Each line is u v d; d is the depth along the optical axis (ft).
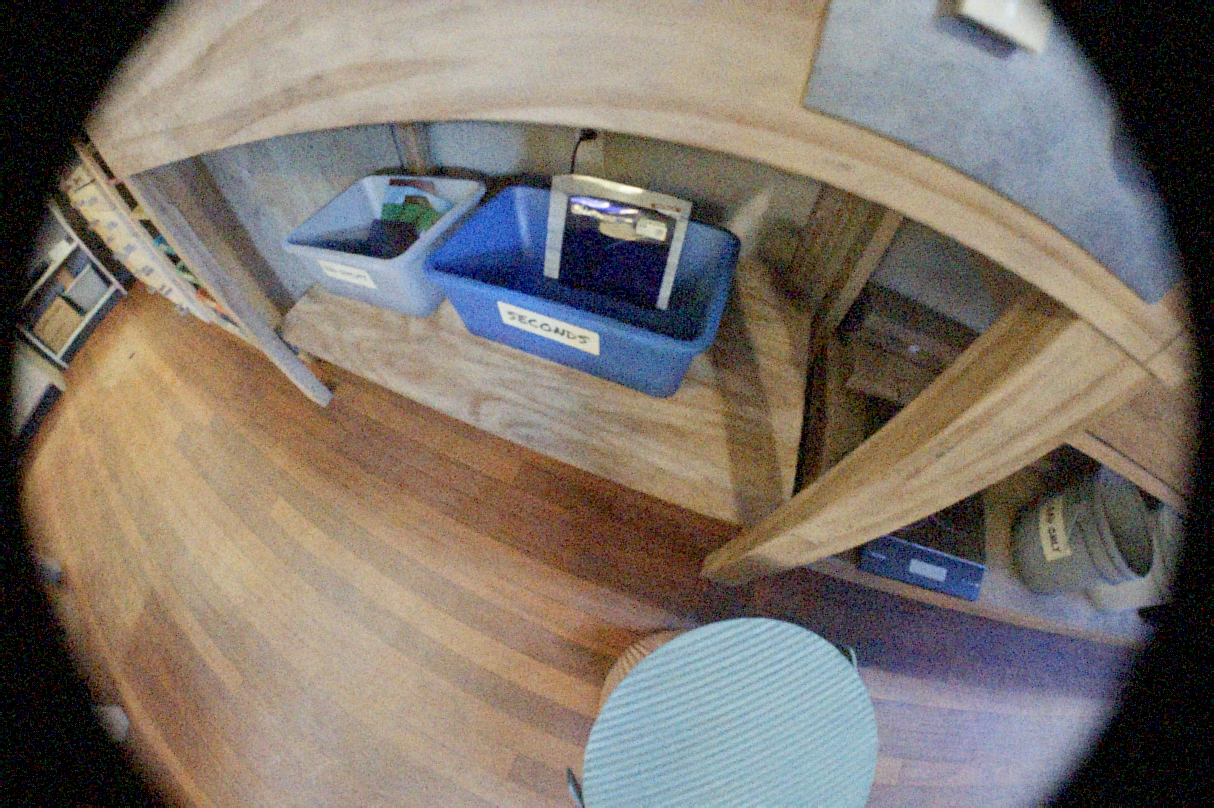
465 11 0.277
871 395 2.346
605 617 2.077
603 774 0.872
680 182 2.549
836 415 2.325
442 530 2.323
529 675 1.889
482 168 3.017
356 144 2.557
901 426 0.671
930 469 0.610
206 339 3.277
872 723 0.893
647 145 2.394
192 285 2.639
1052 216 0.203
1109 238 0.173
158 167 1.181
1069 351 0.298
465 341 2.130
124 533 2.003
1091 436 0.551
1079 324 0.267
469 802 1.460
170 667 1.532
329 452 2.582
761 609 2.081
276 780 1.318
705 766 0.878
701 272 2.127
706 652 1.071
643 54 0.281
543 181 2.953
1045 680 1.510
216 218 1.715
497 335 2.028
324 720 1.608
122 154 0.684
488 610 2.077
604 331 1.529
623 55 0.288
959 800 1.213
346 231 2.415
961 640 1.827
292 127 0.467
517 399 1.929
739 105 0.293
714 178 2.420
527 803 1.484
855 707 0.933
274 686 1.661
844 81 0.227
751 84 0.271
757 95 0.278
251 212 1.957
